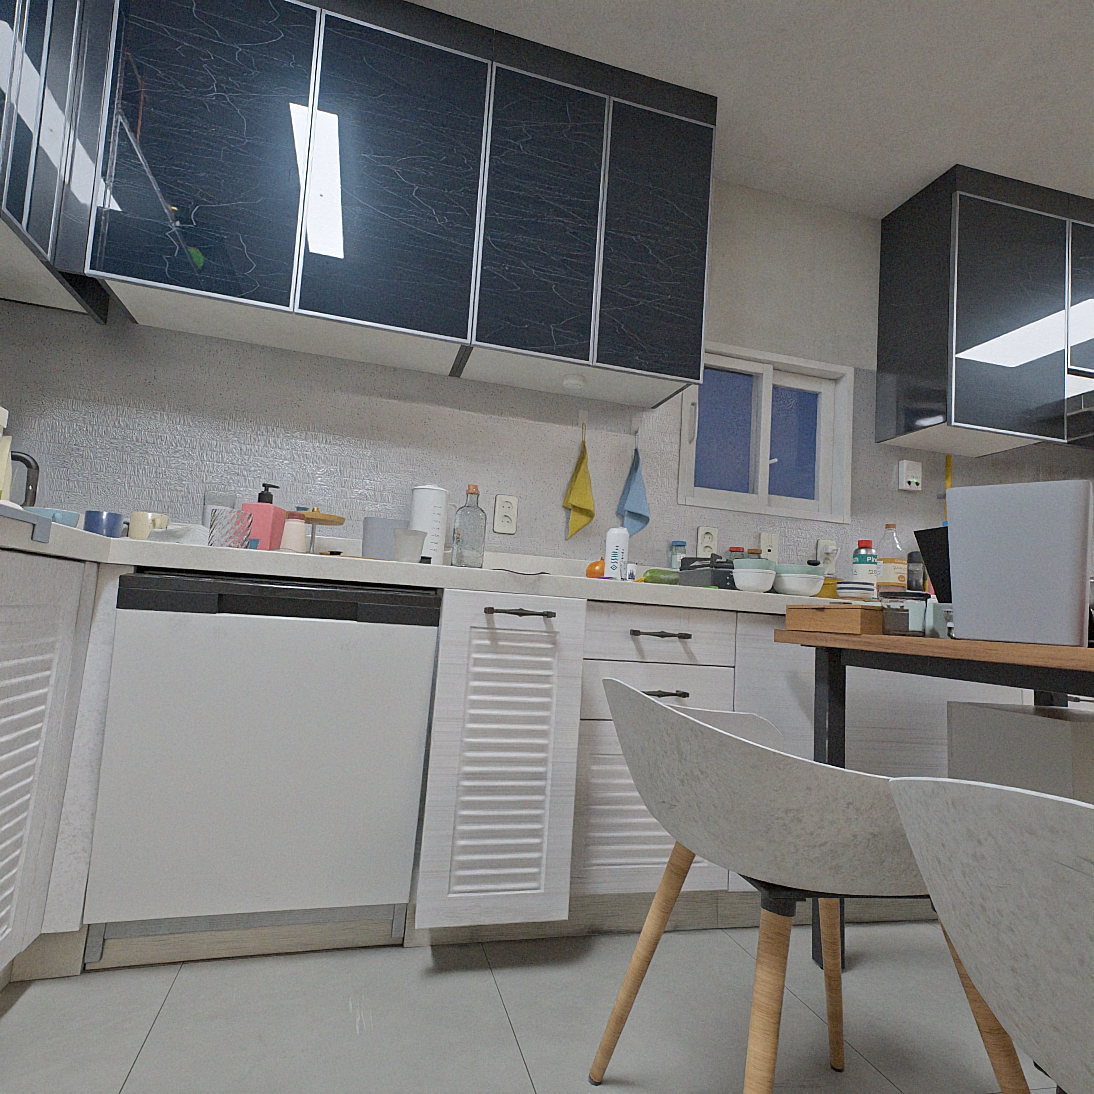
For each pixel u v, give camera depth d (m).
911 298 2.502
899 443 2.594
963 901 0.483
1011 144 2.283
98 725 1.339
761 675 1.742
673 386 2.131
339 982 1.355
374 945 1.505
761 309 2.522
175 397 1.954
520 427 2.226
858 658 1.519
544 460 2.239
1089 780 1.374
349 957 1.450
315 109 1.791
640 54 2.003
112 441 1.902
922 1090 1.170
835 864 0.765
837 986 1.166
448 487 2.144
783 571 1.858
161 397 1.944
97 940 1.355
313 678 1.387
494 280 1.886
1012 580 1.170
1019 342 2.384
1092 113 2.147
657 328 2.011
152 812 1.326
